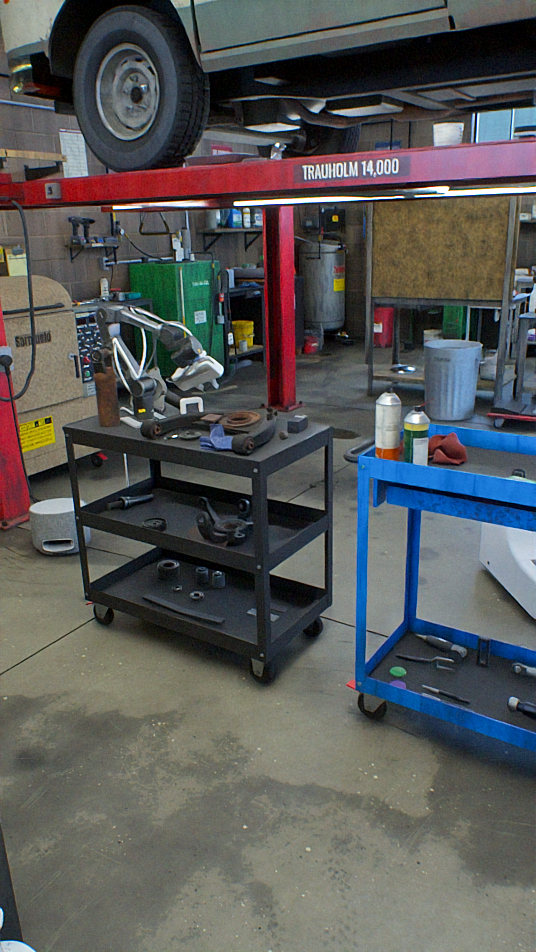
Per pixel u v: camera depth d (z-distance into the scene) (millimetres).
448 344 5971
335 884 1739
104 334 2585
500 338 5816
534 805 1956
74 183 3525
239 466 2219
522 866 1773
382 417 1953
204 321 7164
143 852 1843
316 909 1676
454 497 2059
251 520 2639
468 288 5860
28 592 3192
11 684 2544
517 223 5515
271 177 2933
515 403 5645
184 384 2590
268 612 2357
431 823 1907
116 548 3609
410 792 2013
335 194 3676
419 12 2618
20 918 1674
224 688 2490
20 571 3392
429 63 3028
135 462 4937
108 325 2575
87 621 2942
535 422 5639
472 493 1850
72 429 2600
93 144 3610
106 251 6828
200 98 3352
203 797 2015
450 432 2267
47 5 3448
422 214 5891
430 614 2923
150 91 3449
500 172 2456
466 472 1845
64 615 2992
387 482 2070
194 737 2254
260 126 3970
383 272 6218
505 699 2183
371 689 2221
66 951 1595
